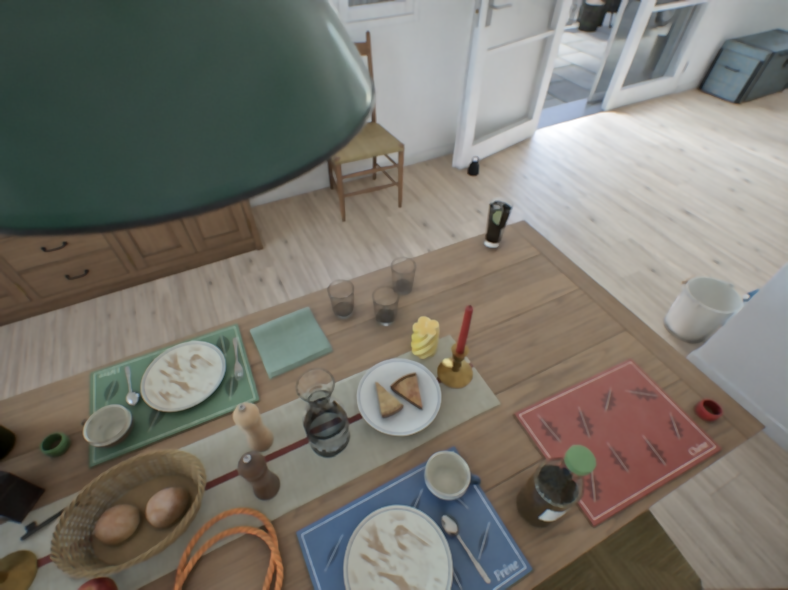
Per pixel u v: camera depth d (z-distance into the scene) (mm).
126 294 2256
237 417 812
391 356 1091
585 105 3867
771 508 1529
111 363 1076
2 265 1898
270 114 249
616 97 3726
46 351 2003
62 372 1923
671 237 2580
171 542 775
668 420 964
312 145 271
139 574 765
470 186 2964
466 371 1046
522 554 783
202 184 236
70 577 762
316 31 277
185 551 780
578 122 3643
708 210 2770
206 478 880
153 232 2121
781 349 1571
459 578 757
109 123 212
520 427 958
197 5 225
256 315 1185
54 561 717
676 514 1516
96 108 209
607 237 2580
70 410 987
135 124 216
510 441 936
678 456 907
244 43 236
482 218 2711
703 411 959
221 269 2388
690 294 1903
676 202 2831
